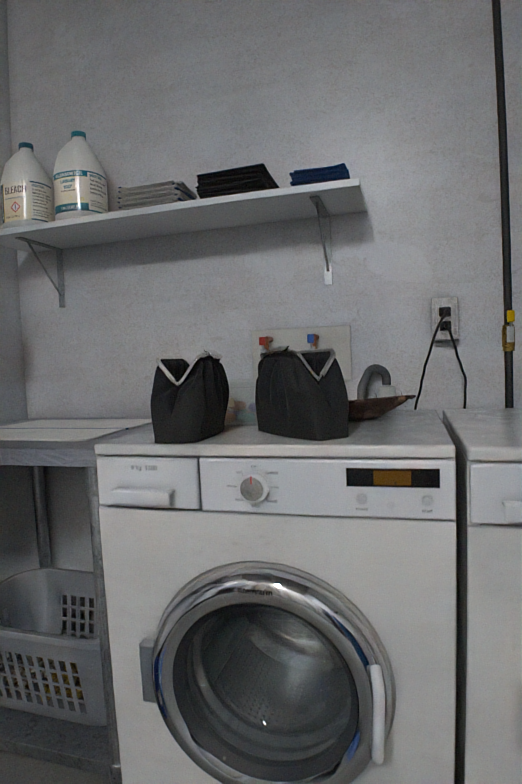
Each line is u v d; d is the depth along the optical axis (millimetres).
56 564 1851
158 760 1009
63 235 1566
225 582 891
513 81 1328
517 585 780
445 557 826
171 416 947
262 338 1459
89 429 1375
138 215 1400
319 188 1256
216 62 1545
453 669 836
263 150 1527
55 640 1233
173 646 927
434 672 845
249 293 1574
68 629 1639
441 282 1421
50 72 1704
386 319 1469
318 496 872
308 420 915
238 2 1511
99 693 1265
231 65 1533
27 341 1809
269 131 1518
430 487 820
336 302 1504
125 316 1695
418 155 1410
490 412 1223
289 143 1504
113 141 1659
